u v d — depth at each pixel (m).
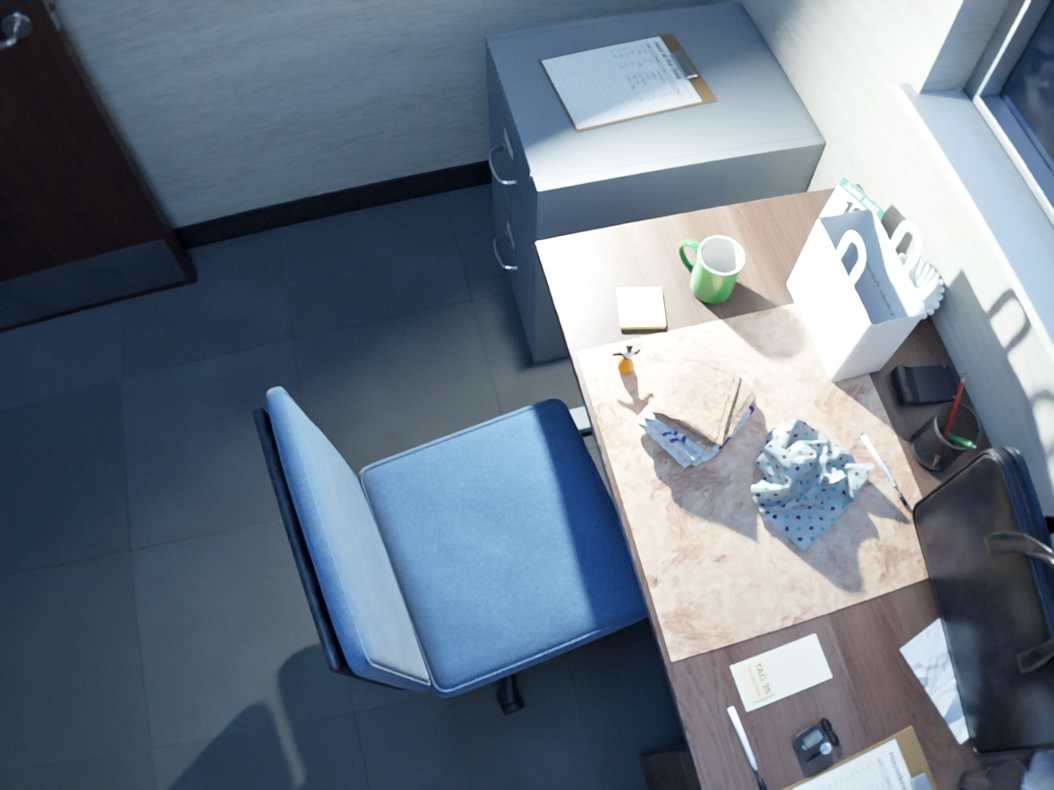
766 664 1.128
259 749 1.730
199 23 1.680
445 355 2.186
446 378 2.156
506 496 1.526
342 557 1.067
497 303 2.260
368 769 1.720
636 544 1.209
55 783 1.661
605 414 1.302
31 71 1.487
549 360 2.179
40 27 1.405
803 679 1.118
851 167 1.547
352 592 1.040
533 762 1.734
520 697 1.770
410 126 2.161
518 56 1.708
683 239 1.457
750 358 1.350
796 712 1.097
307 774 1.709
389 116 2.108
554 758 1.738
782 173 1.677
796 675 1.120
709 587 1.180
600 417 1.300
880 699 1.102
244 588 1.898
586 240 1.453
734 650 1.139
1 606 1.849
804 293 1.356
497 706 1.789
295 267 2.308
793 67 1.665
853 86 1.459
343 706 1.781
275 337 2.205
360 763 1.725
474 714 1.780
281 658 1.826
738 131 1.620
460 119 2.186
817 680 1.116
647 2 1.965
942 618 1.133
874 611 1.162
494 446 1.569
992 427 1.277
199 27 1.690
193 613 1.867
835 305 1.257
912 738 1.072
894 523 1.222
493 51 1.715
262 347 2.192
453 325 2.227
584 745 1.751
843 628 1.151
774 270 1.431
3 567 1.895
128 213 1.952
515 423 1.598
